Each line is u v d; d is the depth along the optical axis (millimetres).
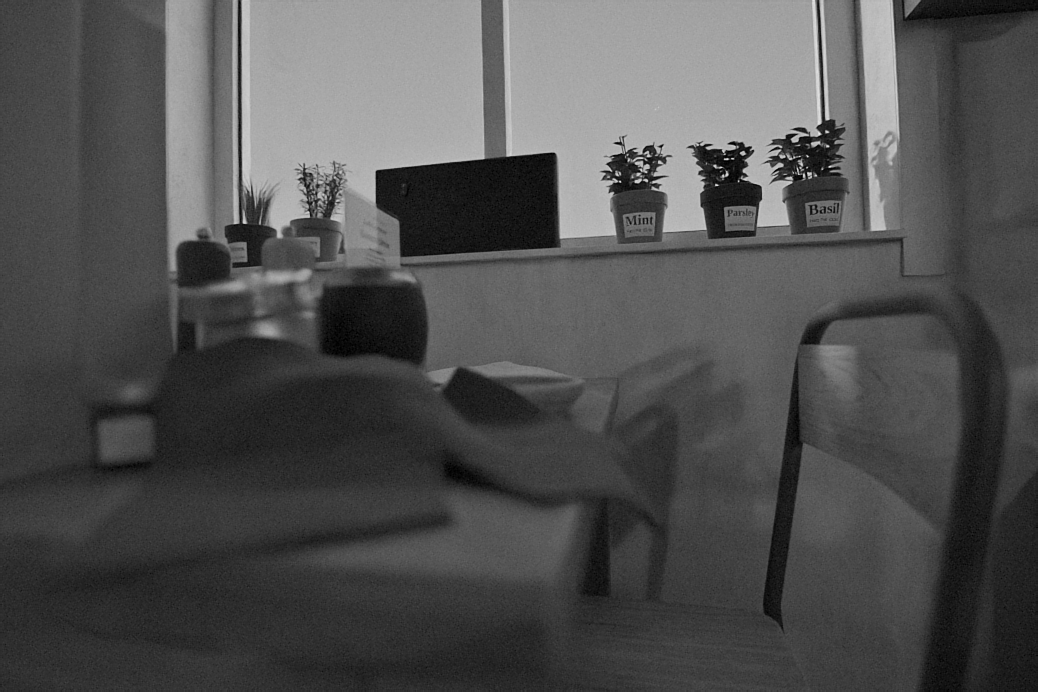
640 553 900
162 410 272
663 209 916
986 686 787
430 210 1035
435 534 177
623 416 904
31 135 262
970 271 790
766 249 853
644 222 900
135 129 320
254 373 299
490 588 145
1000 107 778
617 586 908
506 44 1100
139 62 322
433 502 200
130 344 317
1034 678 773
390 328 416
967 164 789
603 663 547
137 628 172
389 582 152
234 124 1220
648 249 869
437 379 723
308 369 286
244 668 193
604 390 632
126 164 315
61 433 279
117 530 174
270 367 306
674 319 885
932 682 298
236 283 350
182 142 1137
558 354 927
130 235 317
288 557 160
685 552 884
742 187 859
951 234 795
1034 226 770
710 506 875
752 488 861
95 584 175
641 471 898
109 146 305
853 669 829
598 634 602
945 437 328
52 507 210
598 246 885
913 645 810
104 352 303
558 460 257
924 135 795
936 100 791
